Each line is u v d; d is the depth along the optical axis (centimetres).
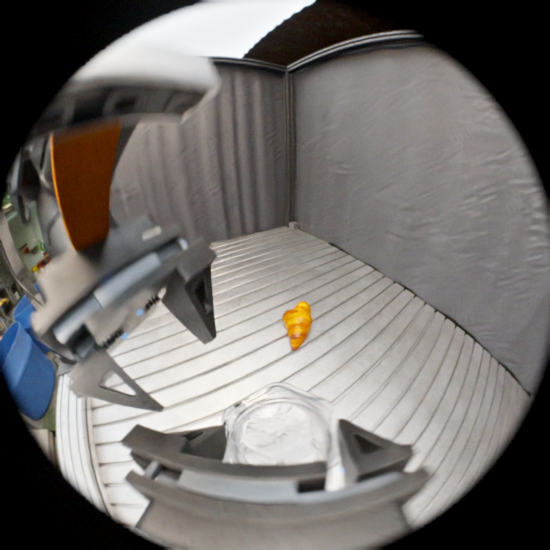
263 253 78.5
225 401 30.1
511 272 19.4
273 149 78.5
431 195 37.8
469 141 18.1
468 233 30.4
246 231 97.5
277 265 70.2
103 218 5.9
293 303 53.0
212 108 52.8
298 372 36.7
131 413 24.1
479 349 29.4
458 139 21.1
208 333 11.1
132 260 7.3
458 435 14.4
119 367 6.3
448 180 30.8
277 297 55.3
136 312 8.3
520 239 14.5
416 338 38.8
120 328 7.9
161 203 65.8
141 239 8.3
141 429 5.0
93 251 5.9
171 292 10.3
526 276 14.0
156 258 8.5
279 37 38.6
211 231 86.8
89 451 11.4
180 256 9.4
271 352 39.9
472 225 28.5
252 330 45.3
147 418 24.3
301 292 56.9
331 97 47.6
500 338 23.2
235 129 64.4
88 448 11.8
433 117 23.5
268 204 94.0
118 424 20.9
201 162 66.3
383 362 35.1
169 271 8.5
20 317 36.5
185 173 64.3
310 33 32.3
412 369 31.9
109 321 5.4
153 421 24.1
